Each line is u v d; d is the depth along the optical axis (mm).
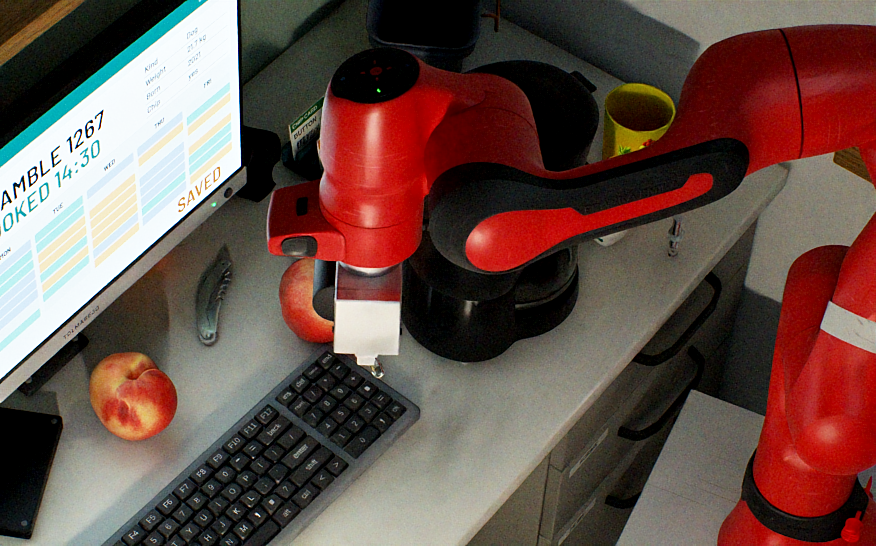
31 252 2060
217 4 2125
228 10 2148
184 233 2298
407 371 2329
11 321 2089
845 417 1999
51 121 1979
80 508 2189
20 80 2216
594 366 2345
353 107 1700
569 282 2336
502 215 1672
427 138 1747
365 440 2240
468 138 1712
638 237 2473
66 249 2112
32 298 2102
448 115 1737
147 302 2375
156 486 2213
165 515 2164
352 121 1706
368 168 1729
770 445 2178
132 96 2077
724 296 2679
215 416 2276
